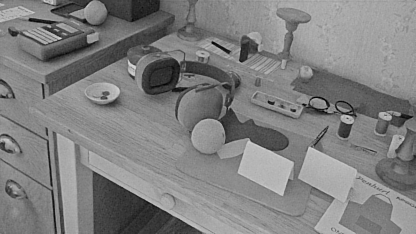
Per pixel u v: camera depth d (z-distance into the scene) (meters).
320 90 1.195
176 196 0.822
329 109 1.116
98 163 0.997
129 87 1.095
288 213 0.774
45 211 1.345
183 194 0.810
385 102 1.179
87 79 1.105
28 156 1.282
